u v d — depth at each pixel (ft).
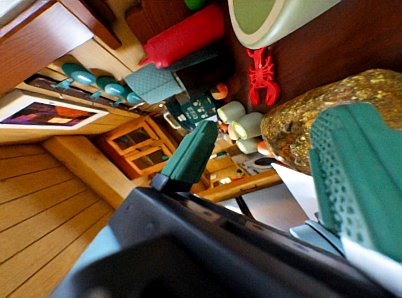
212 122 0.280
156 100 1.076
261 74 0.561
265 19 0.249
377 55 0.255
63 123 1.518
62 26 0.609
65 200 1.755
